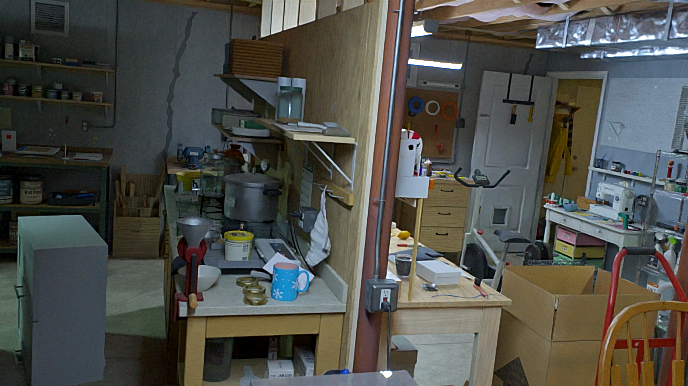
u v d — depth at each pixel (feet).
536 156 23.337
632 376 7.140
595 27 15.502
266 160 10.642
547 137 23.451
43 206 17.260
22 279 11.670
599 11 15.956
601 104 20.356
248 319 7.308
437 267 8.923
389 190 6.962
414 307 7.995
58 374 10.806
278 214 11.376
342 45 8.176
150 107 19.383
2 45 17.907
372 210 7.021
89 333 10.958
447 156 22.679
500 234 15.323
